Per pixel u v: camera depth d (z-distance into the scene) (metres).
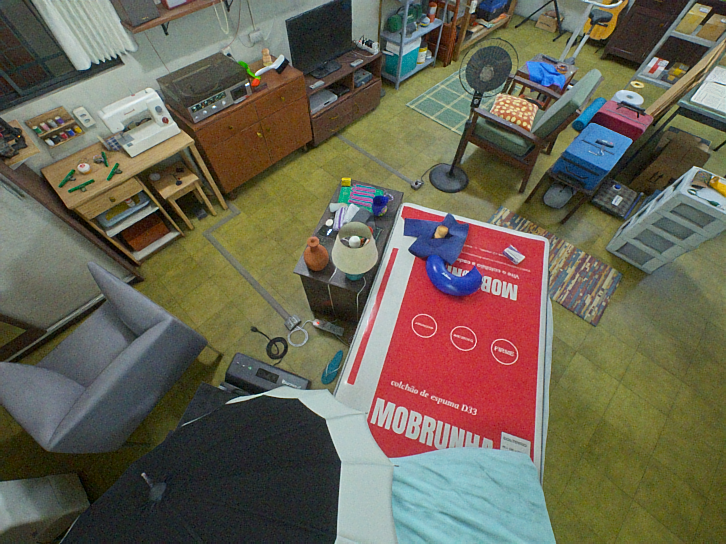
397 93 3.765
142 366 1.498
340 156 3.202
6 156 1.623
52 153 2.062
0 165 1.507
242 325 2.281
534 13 4.460
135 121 2.297
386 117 3.527
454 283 1.539
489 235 1.807
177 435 1.170
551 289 2.406
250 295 2.404
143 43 2.055
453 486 1.089
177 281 2.472
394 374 1.418
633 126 2.437
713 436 1.896
